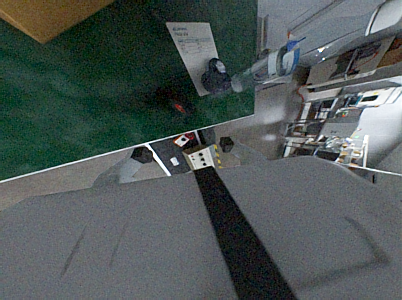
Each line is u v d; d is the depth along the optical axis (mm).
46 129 128
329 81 1982
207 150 758
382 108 4917
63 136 138
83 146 152
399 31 1297
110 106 153
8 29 96
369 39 1384
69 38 115
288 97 2169
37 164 134
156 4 143
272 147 2720
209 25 189
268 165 58
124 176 70
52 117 127
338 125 1847
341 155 3472
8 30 96
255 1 223
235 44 233
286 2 632
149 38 151
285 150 3062
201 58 202
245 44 248
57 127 132
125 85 154
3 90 104
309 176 52
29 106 116
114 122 162
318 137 2131
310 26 896
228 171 56
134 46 145
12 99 109
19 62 104
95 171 753
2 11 77
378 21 106
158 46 160
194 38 183
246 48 254
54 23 100
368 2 753
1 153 116
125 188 51
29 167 131
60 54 115
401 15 101
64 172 663
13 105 110
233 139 90
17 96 110
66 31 112
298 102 2612
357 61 1669
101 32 125
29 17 87
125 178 71
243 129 1645
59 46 113
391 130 5033
